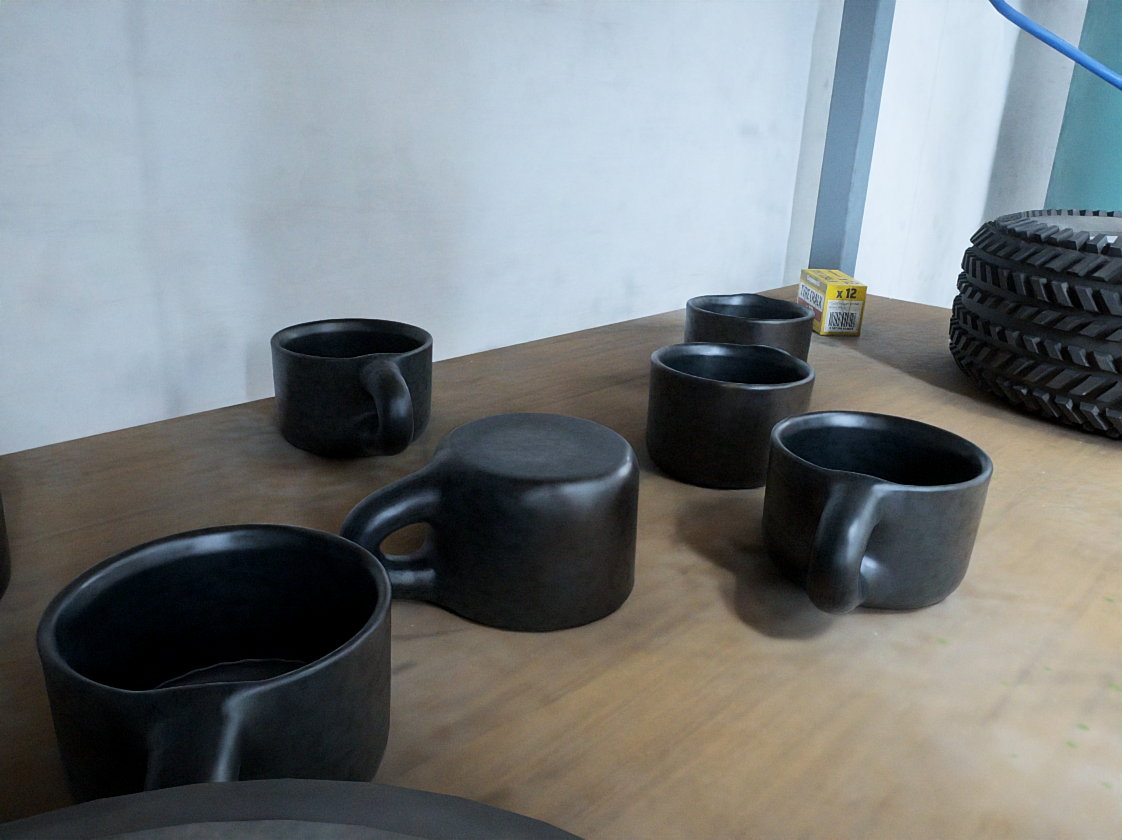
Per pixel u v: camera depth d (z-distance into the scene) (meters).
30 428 0.565
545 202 0.844
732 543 0.446
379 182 0.705
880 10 1.018
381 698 0.263
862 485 0.361
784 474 0.395
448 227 0.767
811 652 0.359
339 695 0.241
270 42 0.612
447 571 0.368
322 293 0.694
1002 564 0.438
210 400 0.649
